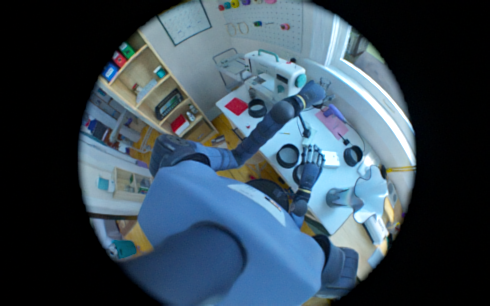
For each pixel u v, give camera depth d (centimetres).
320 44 34.9
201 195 12.3
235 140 154.3
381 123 33.9
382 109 30.6
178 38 57.4
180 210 12.0
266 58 46.9
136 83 59.9
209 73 112.2
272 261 8.6
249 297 7.1
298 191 40.4
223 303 6.9
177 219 11.7
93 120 107.8
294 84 45.9
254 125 67.8
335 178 49.8
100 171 75.1
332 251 10.6
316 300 39.2
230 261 6.7
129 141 209.9
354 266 8.3
